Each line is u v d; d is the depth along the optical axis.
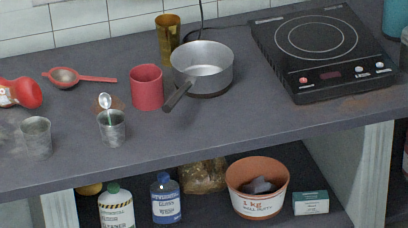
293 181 3.342
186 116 2.850
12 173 2.699
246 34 3.126
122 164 2.713
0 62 3.057
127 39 3.124
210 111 2.863
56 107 2.895
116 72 3.005
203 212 3.250
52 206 2.781
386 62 2.899
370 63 2.897
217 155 2.775
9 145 2.781
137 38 3.127
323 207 3.215
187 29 3.154
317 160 3.383
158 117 2.850
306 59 2.920
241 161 3.254
